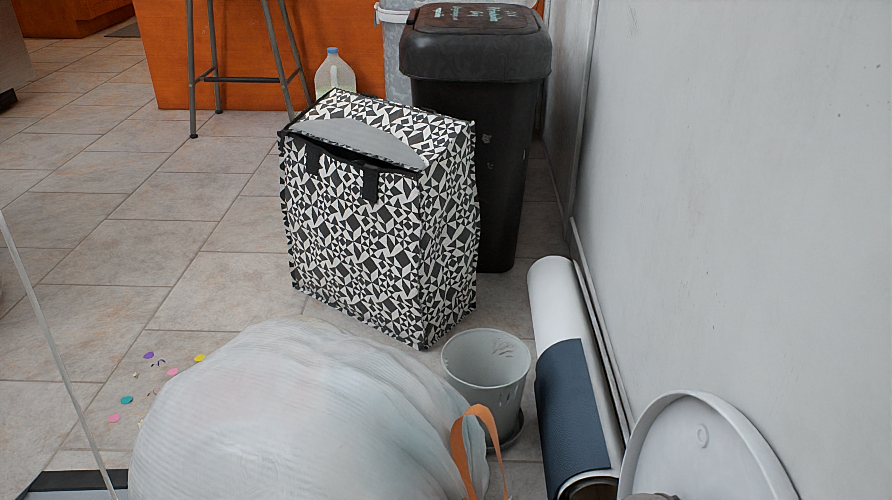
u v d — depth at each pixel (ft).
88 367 4.262
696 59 2.679
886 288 1.453
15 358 4.334
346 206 4.234
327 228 4.430
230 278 5.196
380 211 4.061
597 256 4.555
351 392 2.446
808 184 1.790
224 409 2.401
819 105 1.743
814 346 1.744
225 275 5.234
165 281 5.154
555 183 6.703
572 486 3.121
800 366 1.813
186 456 2.328
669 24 3.045
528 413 3.927
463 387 3.407
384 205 4.023
